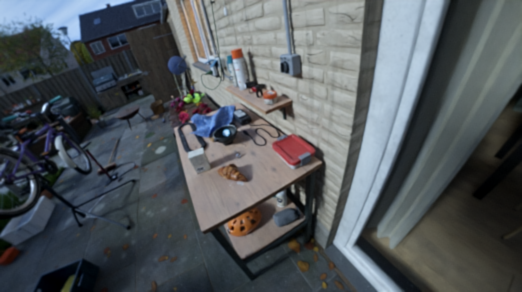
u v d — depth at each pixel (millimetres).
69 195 2187
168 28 4006
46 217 1824
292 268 1100
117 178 2321
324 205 915
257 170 770
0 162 3060
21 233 1570
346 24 405
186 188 1933
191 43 2609
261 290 1022
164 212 1694
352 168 696
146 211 1737
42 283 1041
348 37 418
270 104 785
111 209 1833
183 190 1915
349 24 398
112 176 2357
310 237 1259
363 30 378
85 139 4005
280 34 651
